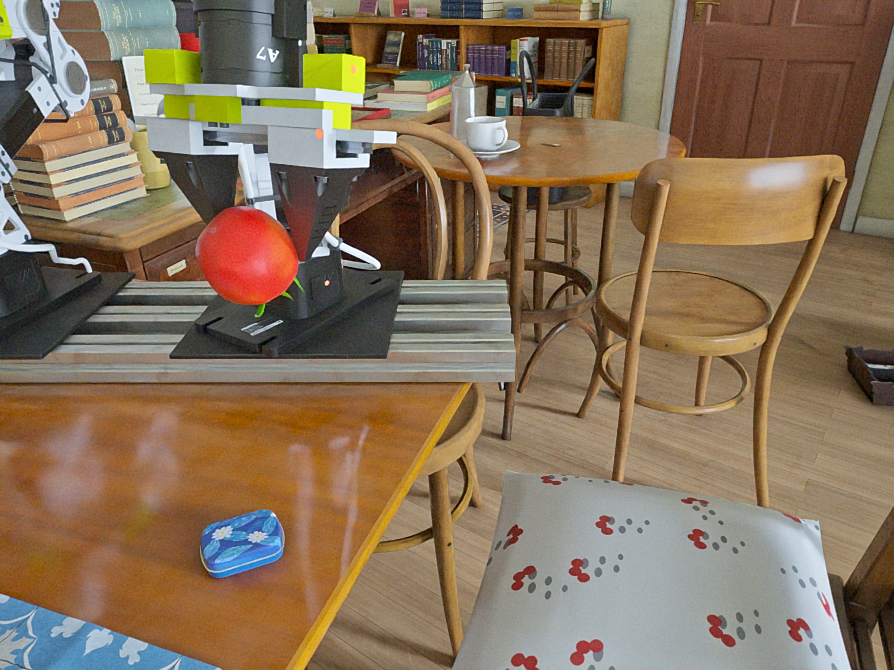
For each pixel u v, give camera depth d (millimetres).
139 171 1264
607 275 1862
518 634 642
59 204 1137
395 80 2164
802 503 1613
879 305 2577
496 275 2118
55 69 824
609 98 3585
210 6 368
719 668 594
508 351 706
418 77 2203
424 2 4240
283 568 498
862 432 1860
